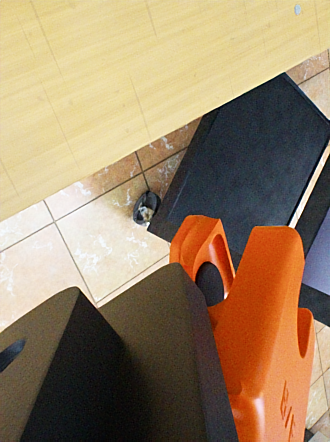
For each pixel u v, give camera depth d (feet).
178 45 1.201
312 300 2.577
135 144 1.205
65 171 1.107
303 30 1.468
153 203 4.285
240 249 4.744
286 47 1.443
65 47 1.024
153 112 1.212
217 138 4.121
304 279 2.866
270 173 4.695
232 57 1.322
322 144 5.090
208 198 4.262
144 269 4.843
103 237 4.418
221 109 4.054
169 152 4.614
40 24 0.978
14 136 1.011
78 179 1.135
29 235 3.958
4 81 0.966
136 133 1.198
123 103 1.151
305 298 2.616
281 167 4.774
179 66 1.221
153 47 1.158
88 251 4.360
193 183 4.098
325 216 2.765
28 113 1.015
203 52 1.255
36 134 1.039
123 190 4.407
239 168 4.400
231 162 4.312
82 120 1.097
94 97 1.099
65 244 4.195
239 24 1.304
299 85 5.511
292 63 1.479
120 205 4.434
